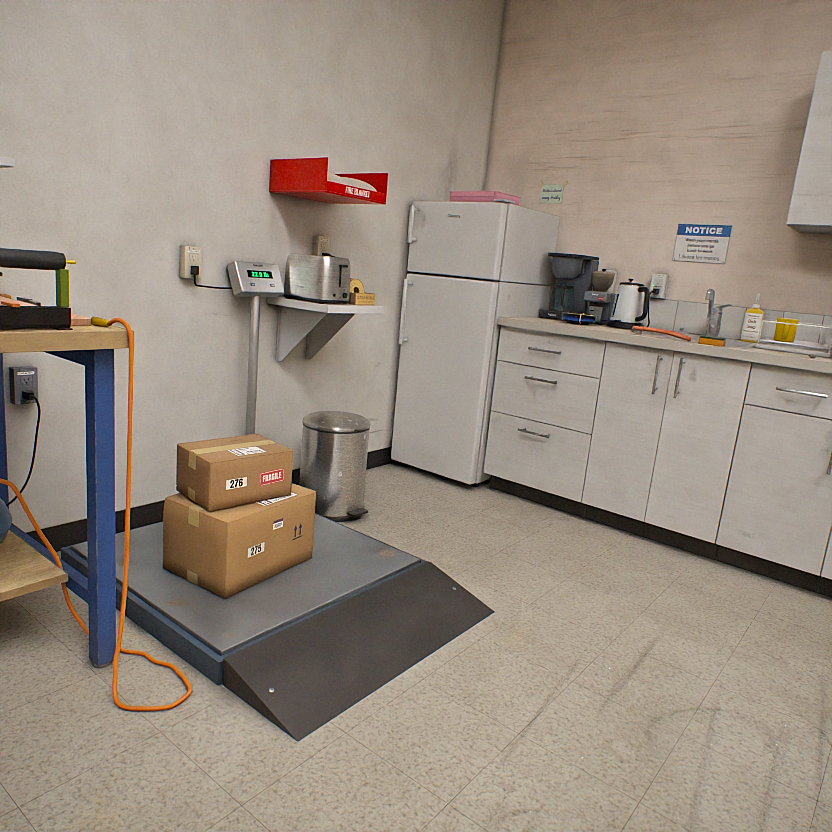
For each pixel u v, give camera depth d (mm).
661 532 2953
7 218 2022
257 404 2934
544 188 3710
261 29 2568
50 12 1999
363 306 2778
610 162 3463
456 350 3351
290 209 2856
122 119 2228
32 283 2114
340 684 1735
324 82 2859
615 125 3425
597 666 1958
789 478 2537
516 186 3818
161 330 2499
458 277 3512
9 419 2144
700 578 2630
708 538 2750
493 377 3350
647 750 1621
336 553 2367
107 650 1737
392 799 1400
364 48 2996
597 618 2239
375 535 2753
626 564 2698
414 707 1699
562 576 2533
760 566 2710
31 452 2219
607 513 3104
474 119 3737
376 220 3285
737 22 3027
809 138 2634
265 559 2099
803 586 2619
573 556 2728
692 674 1962
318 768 1466
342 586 2131
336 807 1366
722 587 2567
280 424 3065
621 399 2918
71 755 1438
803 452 2497
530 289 3461
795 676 2002
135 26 2199
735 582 2623
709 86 3129
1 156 1799
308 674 1732
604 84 3437
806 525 2518
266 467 2094
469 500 3283
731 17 3040
